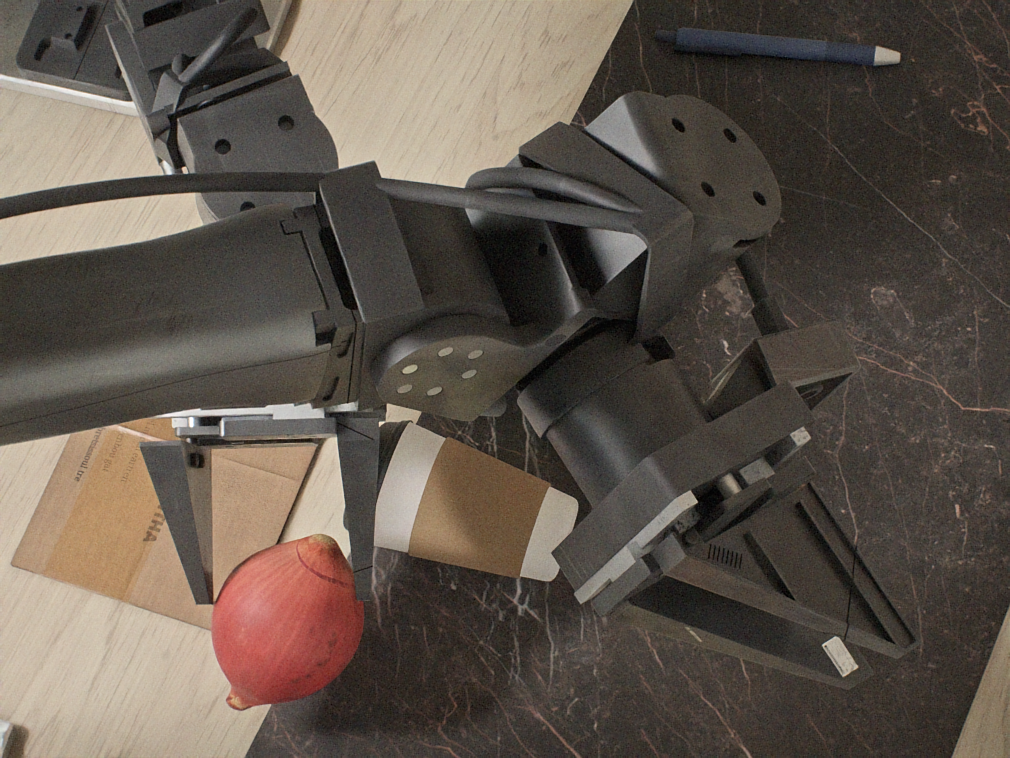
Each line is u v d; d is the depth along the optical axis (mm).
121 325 746
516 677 1124
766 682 1118
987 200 1231
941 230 1224
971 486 1159
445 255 783
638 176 785
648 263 775
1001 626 1126
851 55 1263
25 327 738
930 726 1105
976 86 1262
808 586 832
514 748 1108
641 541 822
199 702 1125
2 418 739
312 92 1278
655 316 816
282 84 949
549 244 801
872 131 1252
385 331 770
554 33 1289
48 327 739
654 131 795
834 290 1211
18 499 1177
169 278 760
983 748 1100
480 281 787
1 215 738
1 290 743
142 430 1187
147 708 1125
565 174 796
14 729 1116
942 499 1156
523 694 1120
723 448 808
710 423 811
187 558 1039
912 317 1202
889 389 1184
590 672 1124
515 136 1261
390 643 1134
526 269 809
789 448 824
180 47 998
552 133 816
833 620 821
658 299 805
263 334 757
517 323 811
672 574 816
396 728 1115
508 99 1271
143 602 1146
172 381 757
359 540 1030
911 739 1103
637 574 824
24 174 1262
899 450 1169
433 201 777
